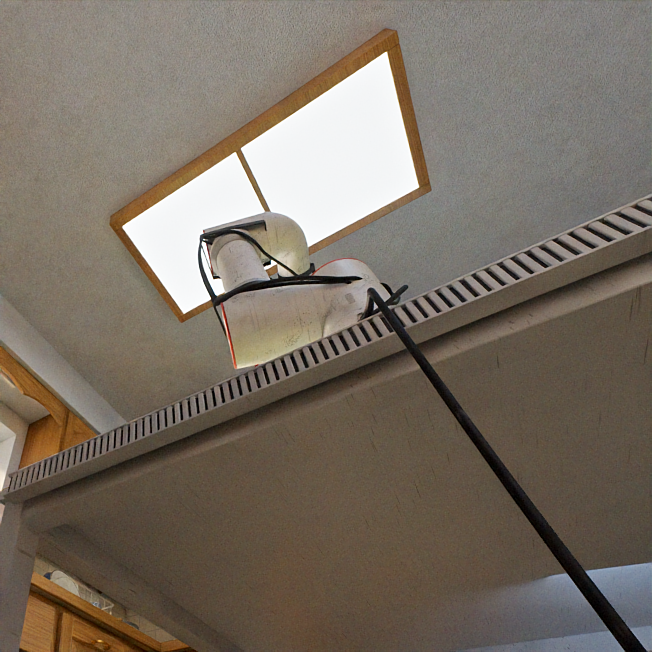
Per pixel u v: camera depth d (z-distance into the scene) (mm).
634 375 575
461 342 500
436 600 1045
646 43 1736
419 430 652
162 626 1050
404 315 517
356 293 665
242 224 1046
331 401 548
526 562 913
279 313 704
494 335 483
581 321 463
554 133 1939
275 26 1710
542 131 1935
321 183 2003
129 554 917
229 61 1786
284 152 1920
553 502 768
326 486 748
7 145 2009
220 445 606
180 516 817
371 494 762
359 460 701
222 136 1969
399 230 2236
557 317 460
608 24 1700
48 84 1850
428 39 1730
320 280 697
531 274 459
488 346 487
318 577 975
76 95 1874
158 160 2041
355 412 559
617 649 1112
